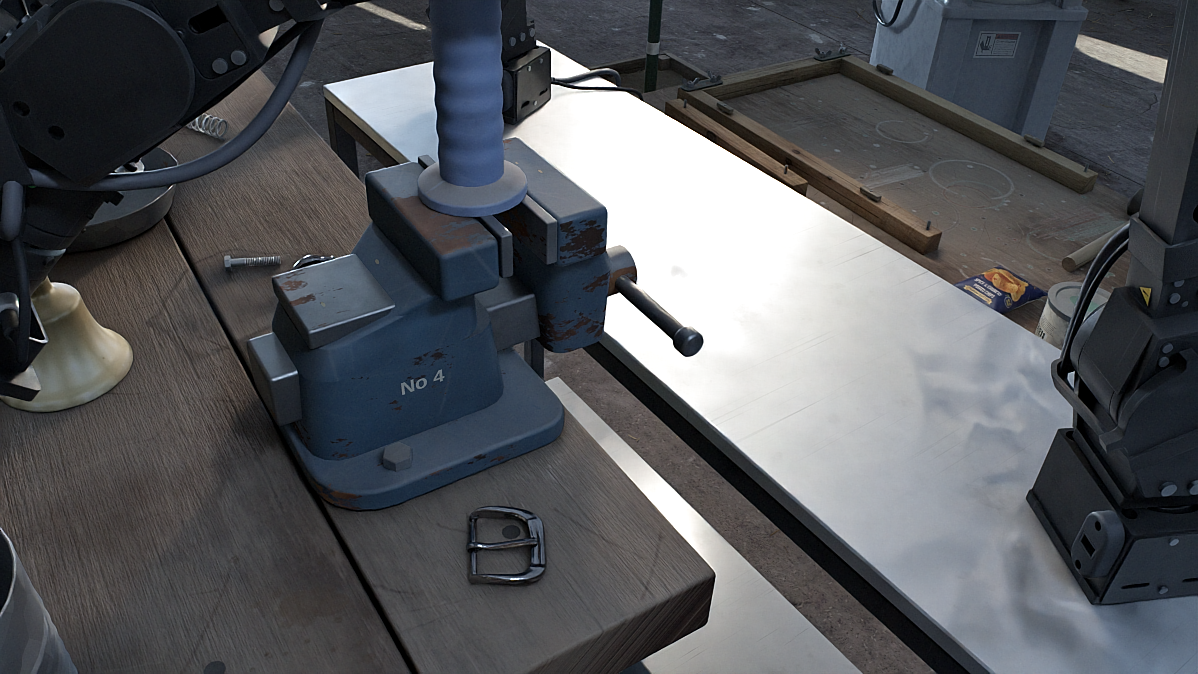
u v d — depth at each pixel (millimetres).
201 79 379
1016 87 2796
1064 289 1459
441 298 502
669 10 3920
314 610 472
